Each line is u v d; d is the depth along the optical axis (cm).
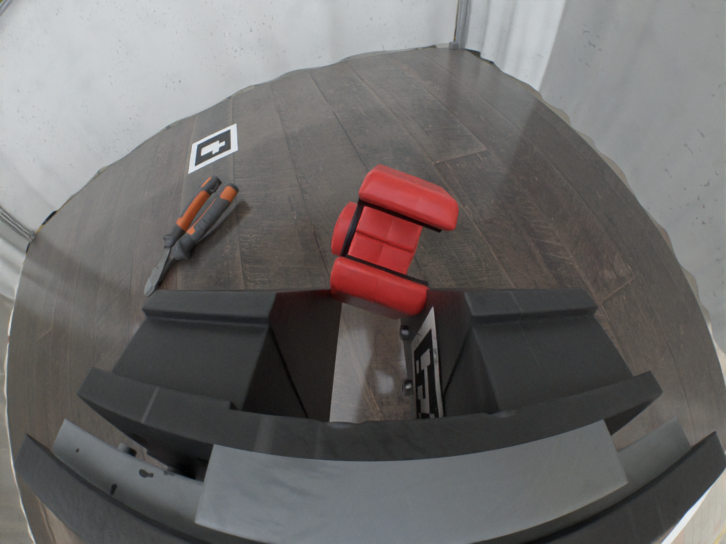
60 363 24.5
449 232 29.3
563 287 25.5
